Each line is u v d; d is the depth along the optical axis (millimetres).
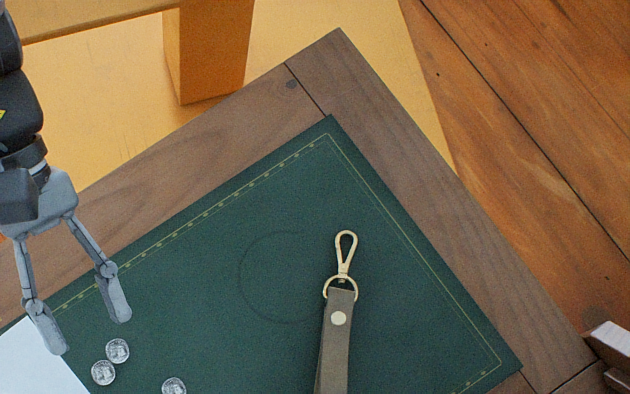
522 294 783
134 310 788
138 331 785
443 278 786
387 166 804
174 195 804
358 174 803
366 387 773
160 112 1607
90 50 1629
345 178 803
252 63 1618
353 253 786
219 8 1327
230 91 1600
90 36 1633
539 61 1622
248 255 794
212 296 789
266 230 797
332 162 805
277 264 792
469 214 796
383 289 786
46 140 1604
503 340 776
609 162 1589
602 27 1630
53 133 1606
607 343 753
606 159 1590
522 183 1586
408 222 795
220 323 785
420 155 805
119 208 804
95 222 802
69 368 781
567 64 1620
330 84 818
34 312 705
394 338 779
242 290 789
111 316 740
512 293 783
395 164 804
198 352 781
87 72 1622
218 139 812
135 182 807
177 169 808
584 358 773
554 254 1565
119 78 1619
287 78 820
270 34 1626
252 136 812
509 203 1581
